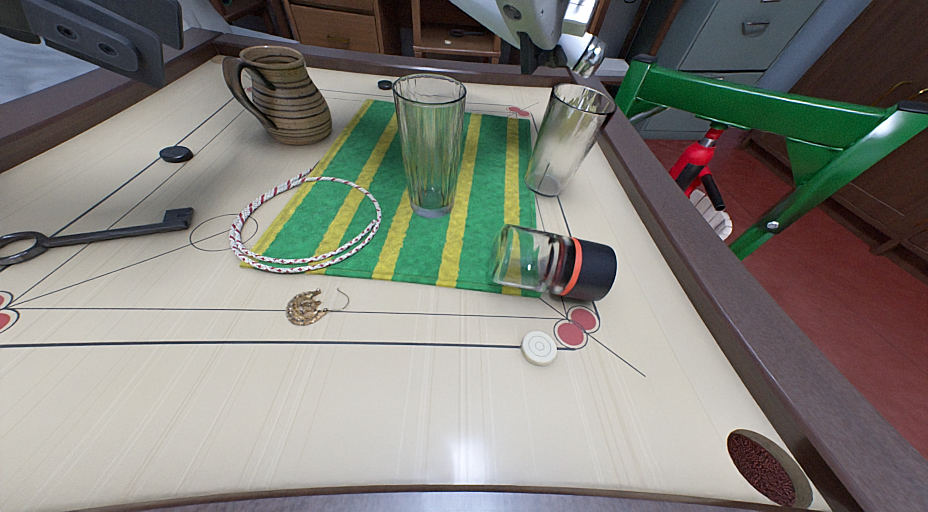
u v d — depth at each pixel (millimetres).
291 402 239
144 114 489
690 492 222
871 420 244
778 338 281
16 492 206
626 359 280
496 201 413
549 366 270
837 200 1506
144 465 213
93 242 327
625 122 552
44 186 373
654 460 232
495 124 560
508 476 217
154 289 296
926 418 968
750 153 1915
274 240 339
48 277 299
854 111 669
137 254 321
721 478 229
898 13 1426
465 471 217
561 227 393
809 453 234
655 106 847
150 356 257
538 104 638
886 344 1113
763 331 285
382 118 544
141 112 492
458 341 279
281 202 387
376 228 356
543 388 258
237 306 289
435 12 1926
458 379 257
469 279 322
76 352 257
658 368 277
